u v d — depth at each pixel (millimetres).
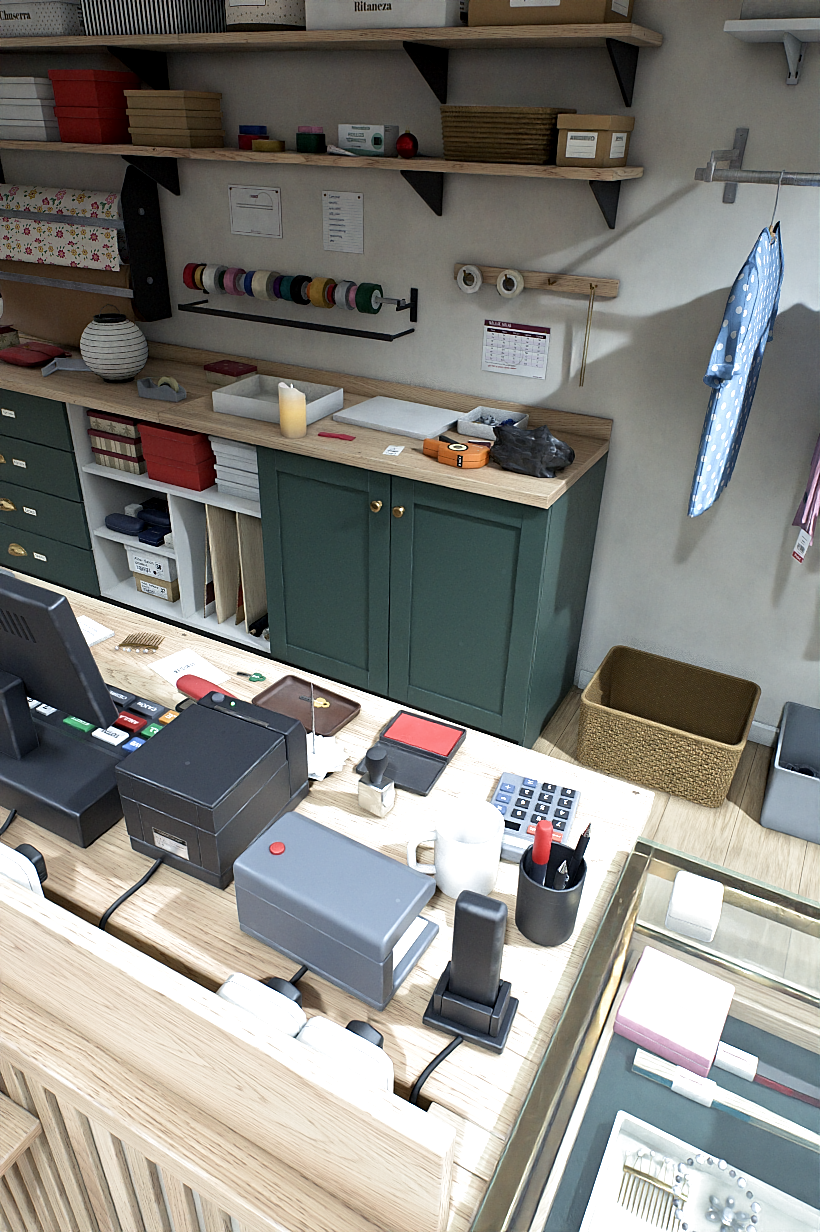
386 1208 670
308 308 2818
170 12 2329
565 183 2265
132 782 956
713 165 1816
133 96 2534
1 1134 930
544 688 2607
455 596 2426
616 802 1128
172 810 945
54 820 1028
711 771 2376
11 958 825
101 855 1024
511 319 2501
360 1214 695
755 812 2435
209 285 2814
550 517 2180
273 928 888
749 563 2479
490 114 2047
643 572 2655
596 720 2491
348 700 1289
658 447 2458
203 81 2640
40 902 770
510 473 2245
